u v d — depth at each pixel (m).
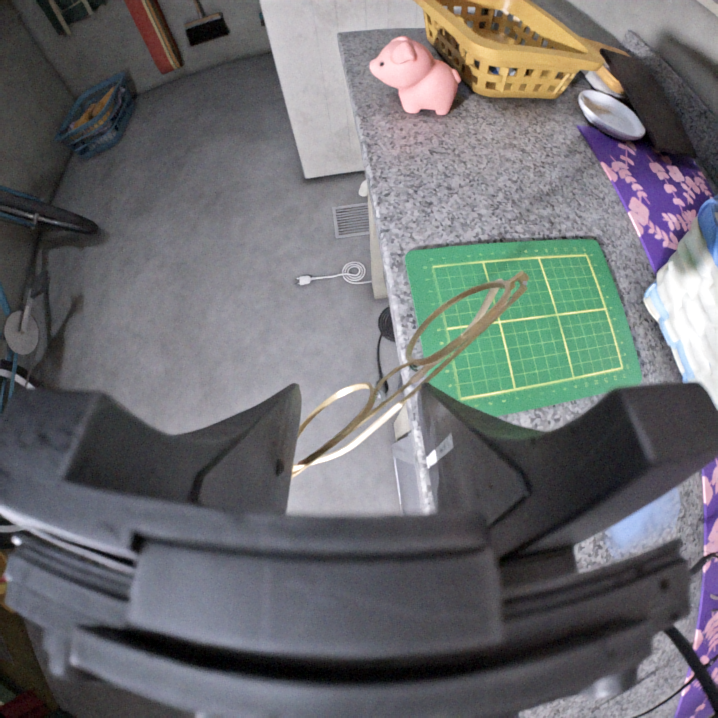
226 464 0.068
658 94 0.274
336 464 1.055
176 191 1.380
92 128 1.427
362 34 0.371
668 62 0.278
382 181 0.288
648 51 0.293
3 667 0.723
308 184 1.335
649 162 0.291
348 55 0.353
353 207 1.293
